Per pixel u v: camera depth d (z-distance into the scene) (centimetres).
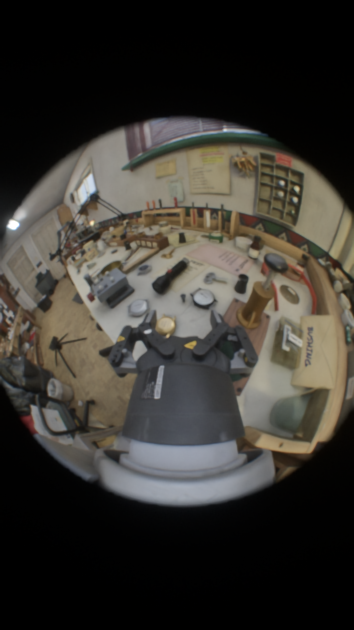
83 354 110.2
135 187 51.4
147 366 9.0
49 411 24.1
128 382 93.7
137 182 47.3
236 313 20.3
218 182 31.8
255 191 27.0
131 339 13.8
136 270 33.1
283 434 7.3
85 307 157.0
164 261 34.4
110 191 60.7
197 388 5.0
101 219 101.2
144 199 58.2
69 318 146.9
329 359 8.8
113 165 34.8
